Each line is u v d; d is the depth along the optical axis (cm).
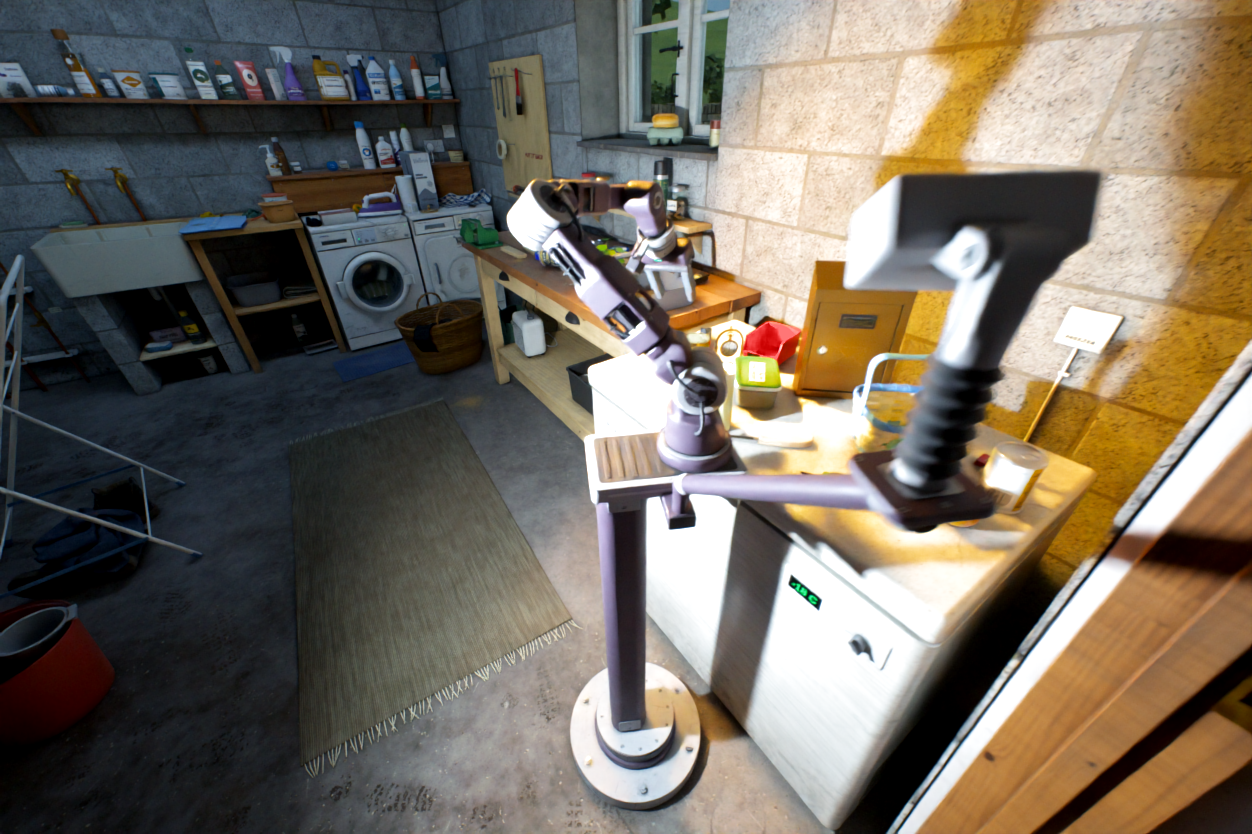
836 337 115.1
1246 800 47.8
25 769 134.2
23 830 122.7
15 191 275.9
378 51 334.2
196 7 283.0
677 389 73.9
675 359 72.0
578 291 70.1
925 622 72.8
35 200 281.0
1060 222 23.0
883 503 27.5
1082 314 108.3
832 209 149.3
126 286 276.9
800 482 39.9
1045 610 136.0
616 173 232.8
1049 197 23.0
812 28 137.2
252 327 361.2
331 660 155.8
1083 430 116.0
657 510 134.1
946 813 70.9
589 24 227.0
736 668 126.0
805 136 148.8
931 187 23.5
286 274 358.7
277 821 122.4
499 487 225.3
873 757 95.1
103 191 293.0
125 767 133.7
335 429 268.0
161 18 277.9
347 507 214.5
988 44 108.3
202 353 324.1
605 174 240.4
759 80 155.7
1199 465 42.9
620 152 225.2
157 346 302.6
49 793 129.4
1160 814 48.4
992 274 21.3
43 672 133.0
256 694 148.2
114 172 286.5
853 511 89.9
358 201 351.2
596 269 67.4
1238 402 40.0
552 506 214.2
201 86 287.2
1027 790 57.8
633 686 115.5
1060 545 127.7
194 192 313.7
